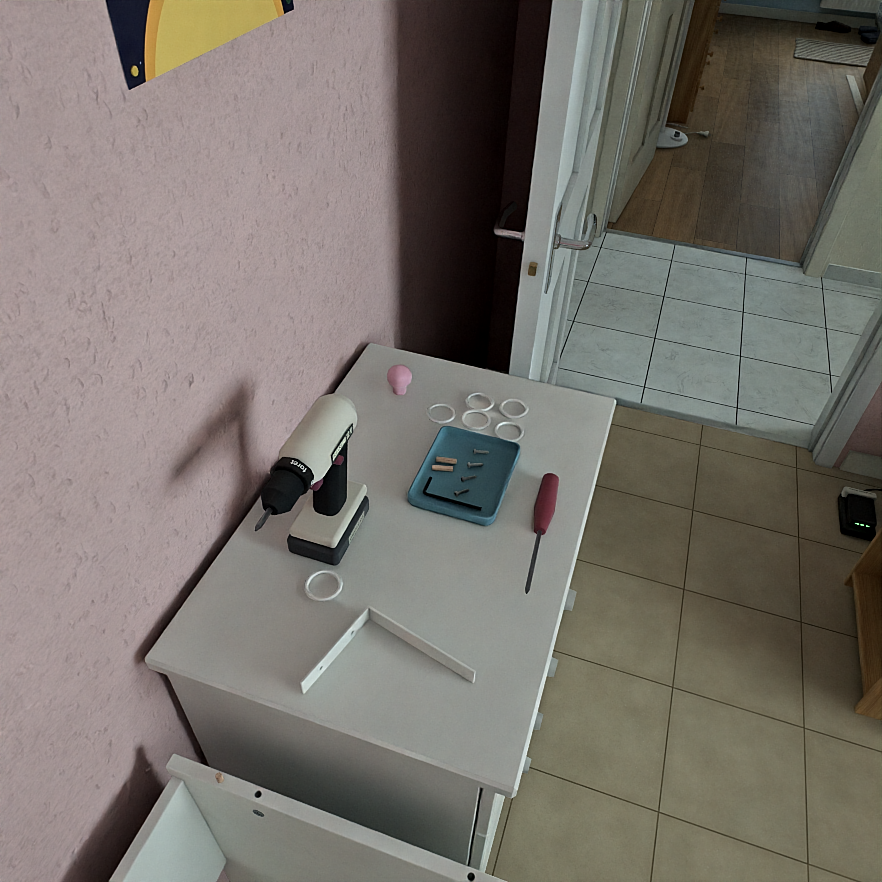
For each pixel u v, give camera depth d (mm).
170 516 830
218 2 690
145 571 809
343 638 823
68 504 663
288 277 962
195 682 811
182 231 724
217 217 775
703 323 2874
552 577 917
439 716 780
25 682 666
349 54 973
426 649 826
